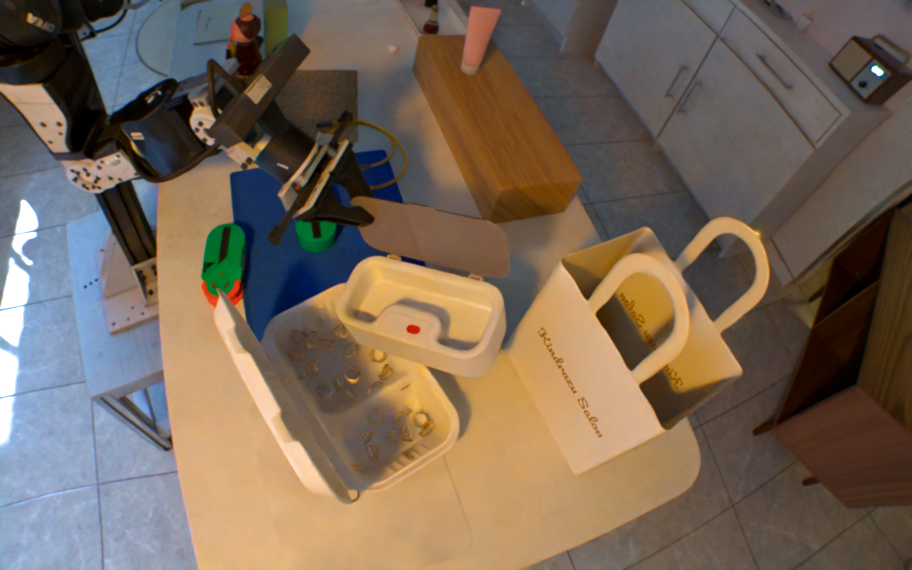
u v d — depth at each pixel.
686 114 1.942
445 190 0.850
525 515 0.597
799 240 1.833
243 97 0.400
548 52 2.492
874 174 1.443
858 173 1.501
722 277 1.901
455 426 0.603
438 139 0.911
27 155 1.580
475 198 0.839
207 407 0.591
